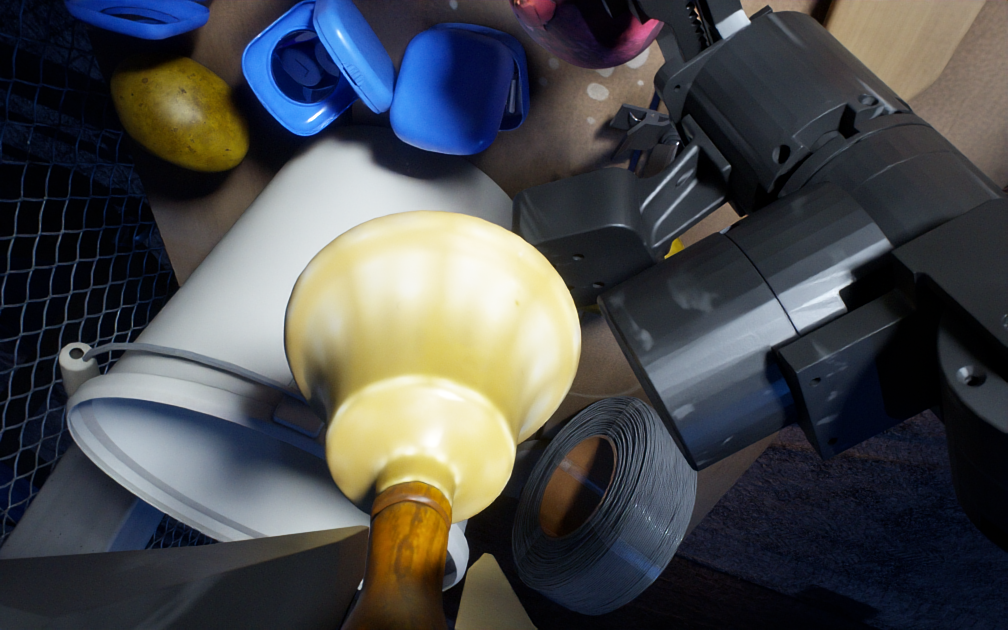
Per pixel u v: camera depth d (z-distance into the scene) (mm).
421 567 170
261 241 574
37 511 1457
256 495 712
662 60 520
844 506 2329
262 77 564
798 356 237
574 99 564
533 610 3960
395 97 527
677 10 302
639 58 523
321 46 574
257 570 122
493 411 204
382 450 200
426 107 520
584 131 583
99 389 512
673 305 254
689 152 308
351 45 507
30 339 2634
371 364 208
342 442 205
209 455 698
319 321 235
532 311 235
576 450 841
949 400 215
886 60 458
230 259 572
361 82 517
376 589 164
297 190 605
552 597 765
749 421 255
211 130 624
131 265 2127
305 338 241
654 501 721
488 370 212
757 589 2956
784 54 292
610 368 806
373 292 226
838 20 449
